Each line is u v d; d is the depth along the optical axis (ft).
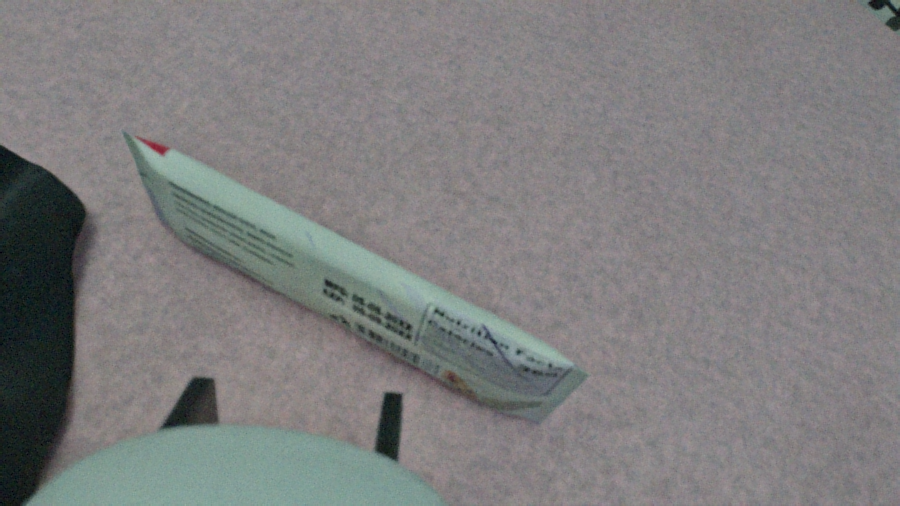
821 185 0.882
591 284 0.708
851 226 0.842
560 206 0.772
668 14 1.089
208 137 0.741
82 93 0.748
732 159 0.883
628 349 0.665
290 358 0.594
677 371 0.659
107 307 0.593
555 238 0.740
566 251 0.731
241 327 0.604
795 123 0.960
